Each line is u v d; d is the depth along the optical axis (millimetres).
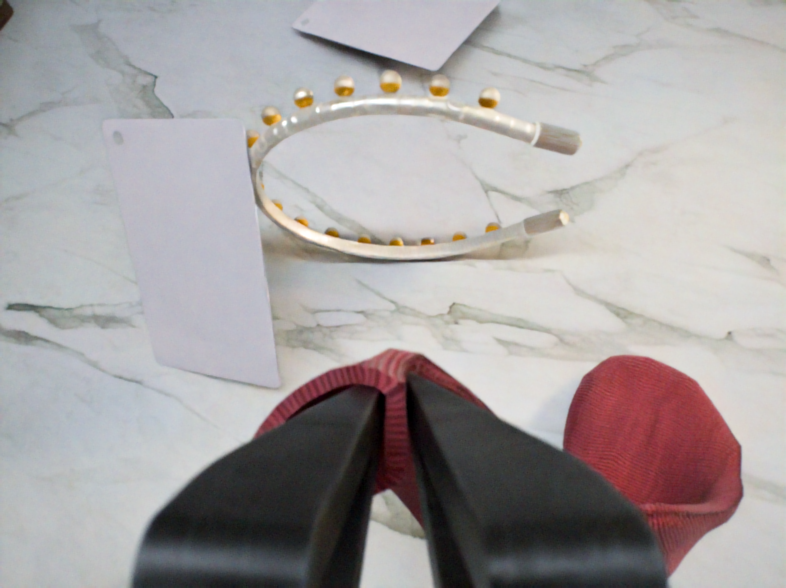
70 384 342
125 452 318
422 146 383
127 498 306
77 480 315
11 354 358
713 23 393
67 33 495
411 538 277
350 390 127
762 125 351
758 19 389
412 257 337
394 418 129
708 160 346
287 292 348
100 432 326
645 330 305
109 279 372
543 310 319
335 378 137
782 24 384
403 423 129
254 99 426
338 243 335
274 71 436
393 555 275
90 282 373
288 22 459
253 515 73
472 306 326
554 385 300
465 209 356
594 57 395
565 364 304
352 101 230
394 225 358
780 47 375
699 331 301
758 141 347
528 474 84
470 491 80
